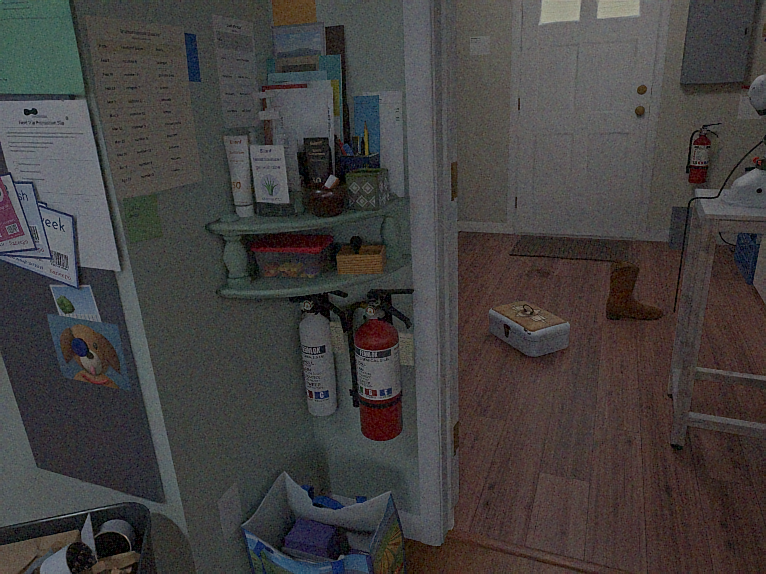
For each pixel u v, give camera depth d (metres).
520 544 1.614
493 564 1.554
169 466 1.120
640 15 3.837
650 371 2.479
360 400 1.415
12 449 1.314
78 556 1.018
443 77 1.240
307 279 1.220
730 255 3.877
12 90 0.916
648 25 3.839
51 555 1.009
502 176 4.541
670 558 1.543
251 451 1.368
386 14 1.189
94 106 0.883
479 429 2.141
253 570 1.360
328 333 1.450
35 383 1.171
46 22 0.847
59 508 1.326
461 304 3.298
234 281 1.187
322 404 1.498
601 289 3.409
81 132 0.895
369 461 1.628
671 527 1.645
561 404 2.272
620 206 4.300
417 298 1.372
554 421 2.165
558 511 1.727
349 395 1.573
